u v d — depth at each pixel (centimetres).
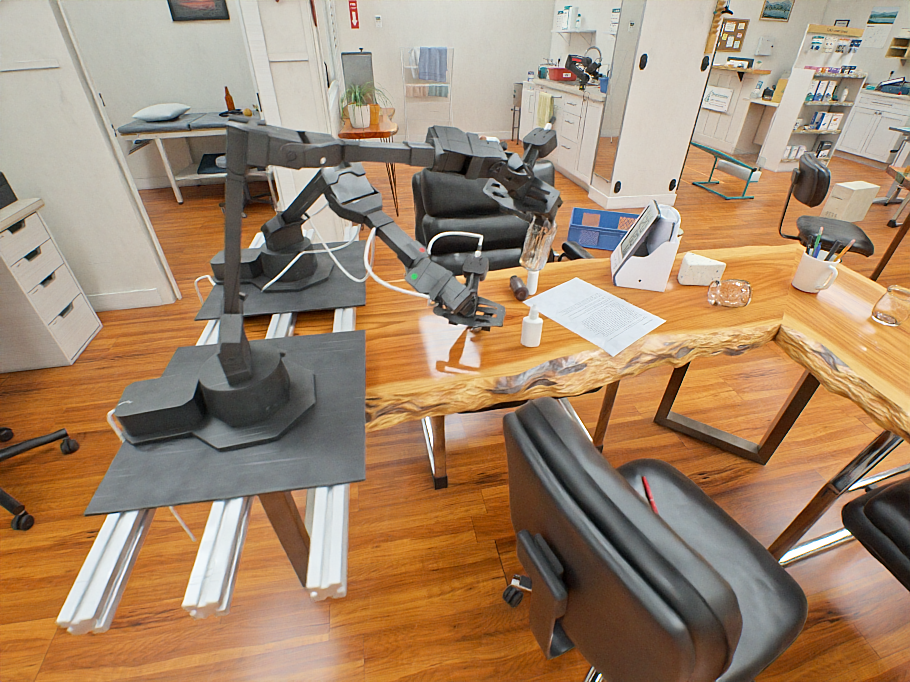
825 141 514.8
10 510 130.6
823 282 111.3
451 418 179.3
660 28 313.6
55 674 103.1
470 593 122.8
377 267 292.6
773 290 115.2
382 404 80.5
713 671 44.3
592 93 389.7
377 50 550.6
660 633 39.9
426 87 588.2
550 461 52.2
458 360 89.3
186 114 402.5
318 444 65.0
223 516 56.3
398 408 81.5
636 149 366.5
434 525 140.2
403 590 123.3
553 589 53.4
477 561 130.5
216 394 63.1
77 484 149.9
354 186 81.5
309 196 87.3
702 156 580.6
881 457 96.0
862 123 565.4
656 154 372.9
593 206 399.7
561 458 51.3
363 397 73.5
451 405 82.8
